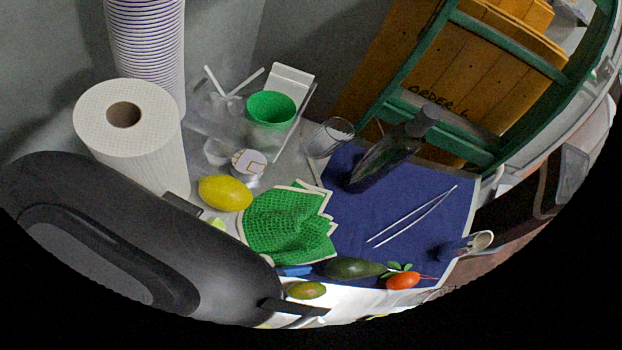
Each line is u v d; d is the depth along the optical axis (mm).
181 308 96
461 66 686
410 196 538
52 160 225
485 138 648
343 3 1091
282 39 1298
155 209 225
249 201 451
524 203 587
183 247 188
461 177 586
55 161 226
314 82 1377
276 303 142
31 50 341
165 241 188
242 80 1466
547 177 551
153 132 293
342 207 506
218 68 1107
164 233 197
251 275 181
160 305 89
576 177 442
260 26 1301
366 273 333
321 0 1118
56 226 132
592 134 1172
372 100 887
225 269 177
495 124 690
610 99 1100
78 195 198
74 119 276
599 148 807
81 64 465
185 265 169
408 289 307
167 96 338
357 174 489
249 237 420
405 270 357
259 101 580
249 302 144
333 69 1291
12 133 322
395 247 423
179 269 162
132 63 355
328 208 502
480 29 526
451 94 735
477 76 671
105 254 130
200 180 477
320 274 365
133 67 360
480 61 650
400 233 455
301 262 379
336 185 550
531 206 524
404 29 728
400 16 718
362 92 892
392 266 373
